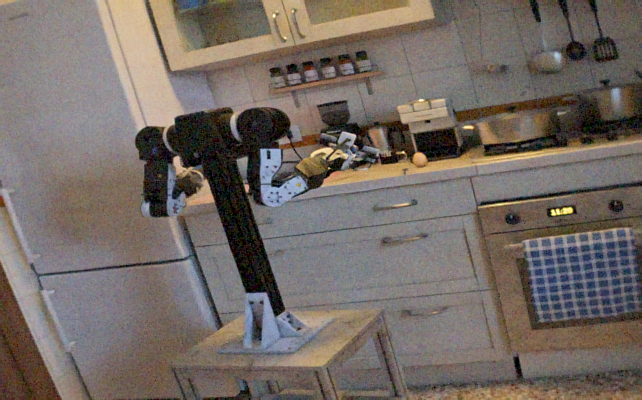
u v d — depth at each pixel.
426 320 2.182
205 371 1.754
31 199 2.379
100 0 2.129
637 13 2.283
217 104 2.764
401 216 2.102
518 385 2.157
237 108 2.747
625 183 1.927
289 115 2.701
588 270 1.904
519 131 2.009
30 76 2.248
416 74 2.536
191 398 1.805
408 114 2.250
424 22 2.233
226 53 2.349
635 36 2.307
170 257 2.297
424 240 2.112
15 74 2.261
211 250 2.298
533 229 1.989
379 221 2.123
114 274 2.374
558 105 2.438
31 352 2.316
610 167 1.907
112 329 2.443
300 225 2.193
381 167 2.342
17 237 2.439
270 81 2.683
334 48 2.585
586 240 1.883
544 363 2.168
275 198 1.686
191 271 2.309
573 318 1.951
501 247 2.023
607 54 2.287
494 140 2.053
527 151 2.031
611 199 1.905
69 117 2.251
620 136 1.996
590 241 1.880
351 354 1.745
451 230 2.082
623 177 1.905
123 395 2.518
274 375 1.670
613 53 2.281
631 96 2.137
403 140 2.470
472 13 2.426
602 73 2.369
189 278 2.302
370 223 2.132
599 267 1.895
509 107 2.105
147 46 2.350
